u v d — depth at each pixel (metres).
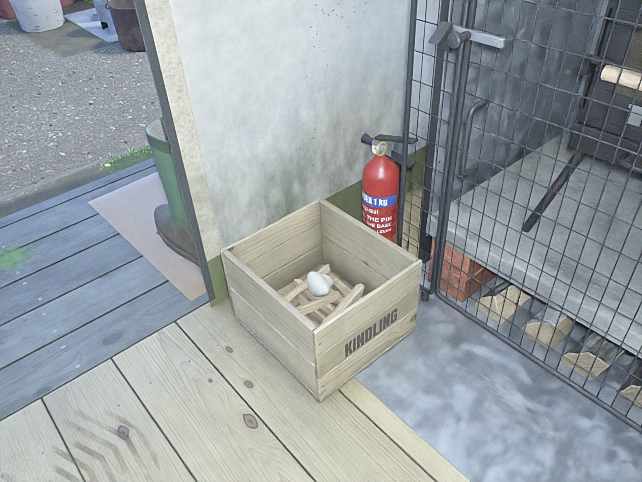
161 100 0.918
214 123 1.014
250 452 0.956
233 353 1.131
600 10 1.300
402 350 1.113
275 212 1.233
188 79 0.935
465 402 1.011
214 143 1.036
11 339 1.192
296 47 1.050
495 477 0.897
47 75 2.440
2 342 1.186
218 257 1.181
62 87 2.323
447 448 0.941
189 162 1.014
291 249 1.215
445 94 1.038
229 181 1.110
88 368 1.119
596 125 0.901
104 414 1.031
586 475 0.893
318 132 1.203
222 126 1.033
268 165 1.156
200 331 1.183
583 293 0.876
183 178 1.022
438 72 1.018
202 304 1.249
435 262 1.128
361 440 0.963
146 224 1.482
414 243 1.380
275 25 1.000
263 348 1.138
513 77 1.173
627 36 0.797
